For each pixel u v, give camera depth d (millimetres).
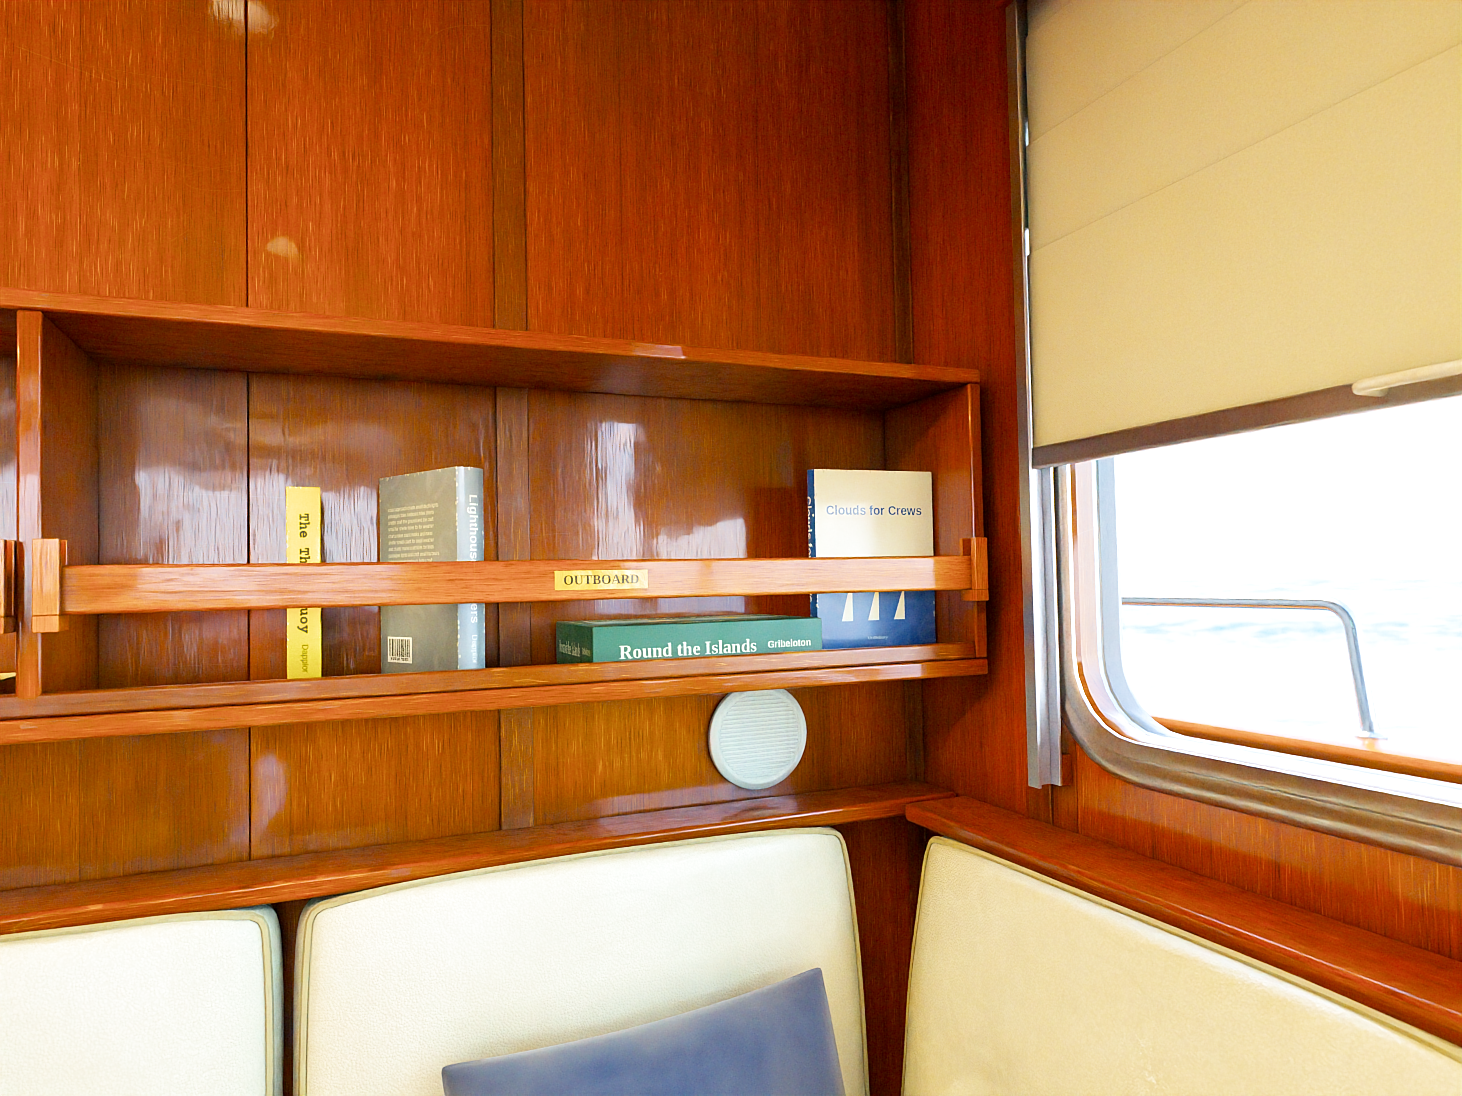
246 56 910
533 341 831
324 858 882
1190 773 797
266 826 892
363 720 929
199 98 891
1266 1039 598
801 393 1057
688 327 1080
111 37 865
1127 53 827
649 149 1069
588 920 876
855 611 1036
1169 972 668
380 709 771
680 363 899
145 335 762
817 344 1146
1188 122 764
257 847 888
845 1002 984
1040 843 883
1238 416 712
